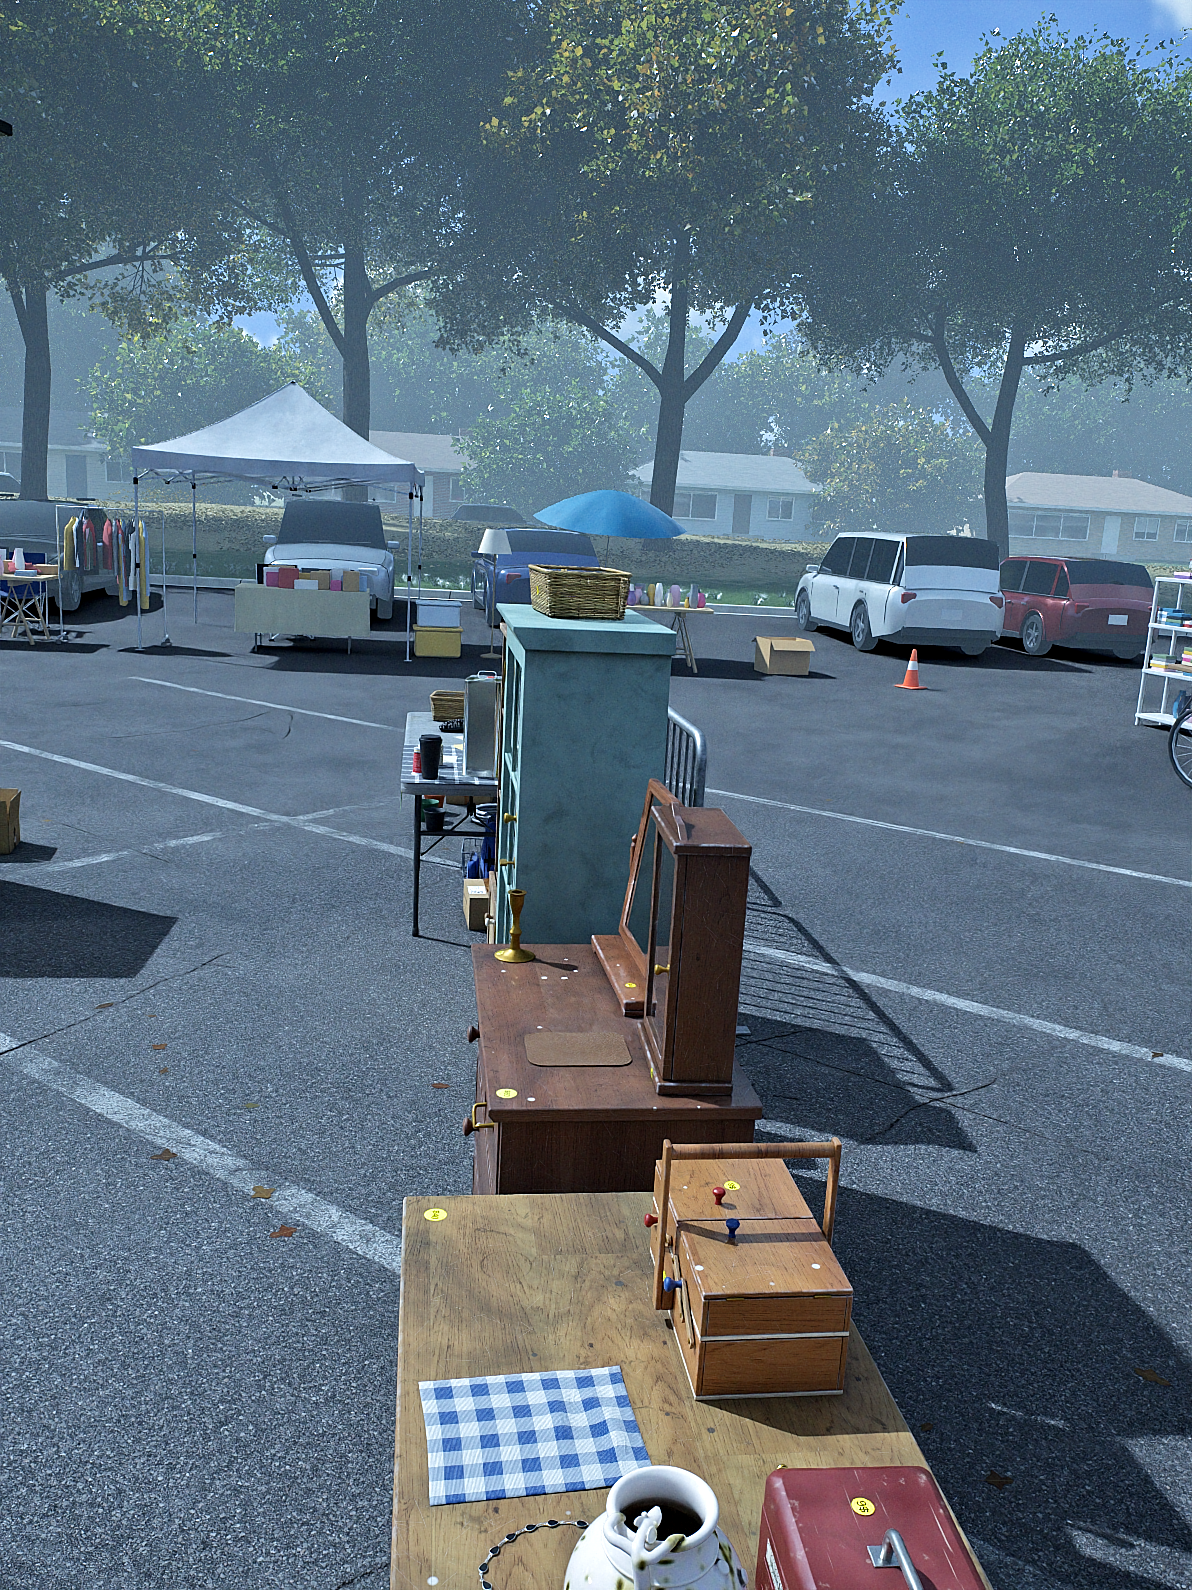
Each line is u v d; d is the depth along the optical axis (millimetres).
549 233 29178
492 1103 2135
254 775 8526
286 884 6145
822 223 29601
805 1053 4494
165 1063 4145
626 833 3017
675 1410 1554
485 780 5171
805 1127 3940
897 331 35751
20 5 28594
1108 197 30342
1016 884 6843
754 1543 1358
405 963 5168
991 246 30612
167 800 7701
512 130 29200
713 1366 1565
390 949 5322
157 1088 3968
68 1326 2819
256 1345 2789
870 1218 3438
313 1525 2308
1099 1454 2594
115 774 8332
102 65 28259
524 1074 2252
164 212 31400
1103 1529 2398
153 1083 4000
